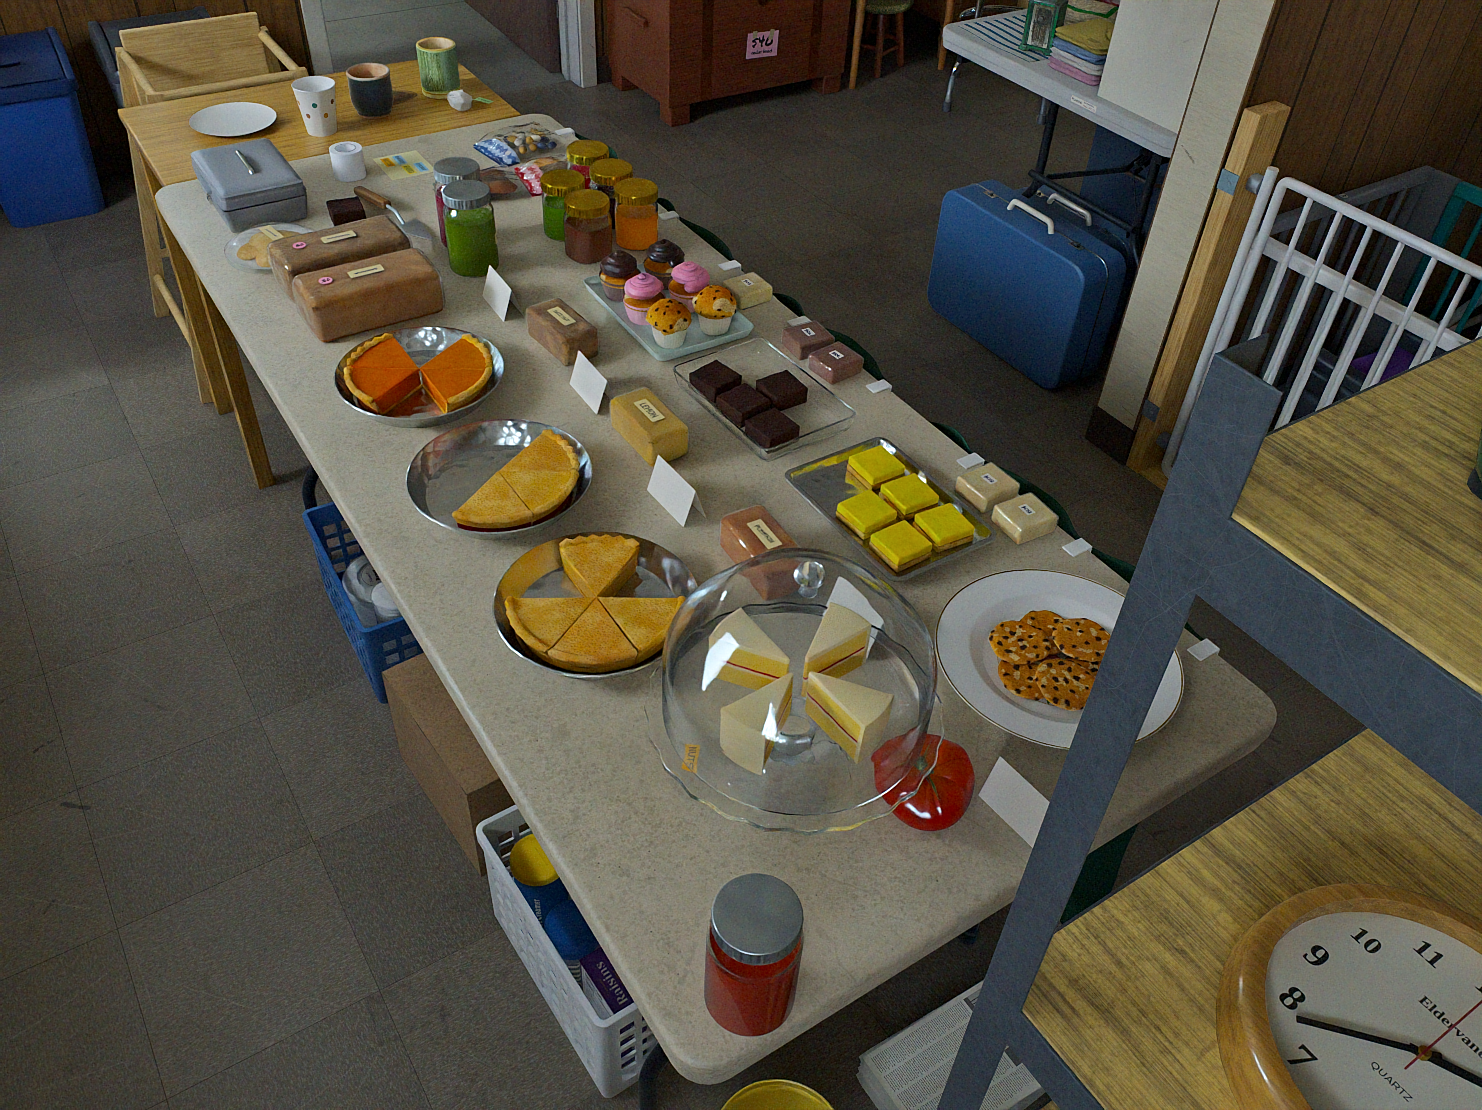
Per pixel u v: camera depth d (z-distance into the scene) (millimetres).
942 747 1153
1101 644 1313
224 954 1807
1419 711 438
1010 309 3051
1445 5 2429
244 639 2286
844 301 3333
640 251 1977
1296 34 2211
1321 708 2278
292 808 2006
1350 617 450
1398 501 494
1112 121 2537
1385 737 455
